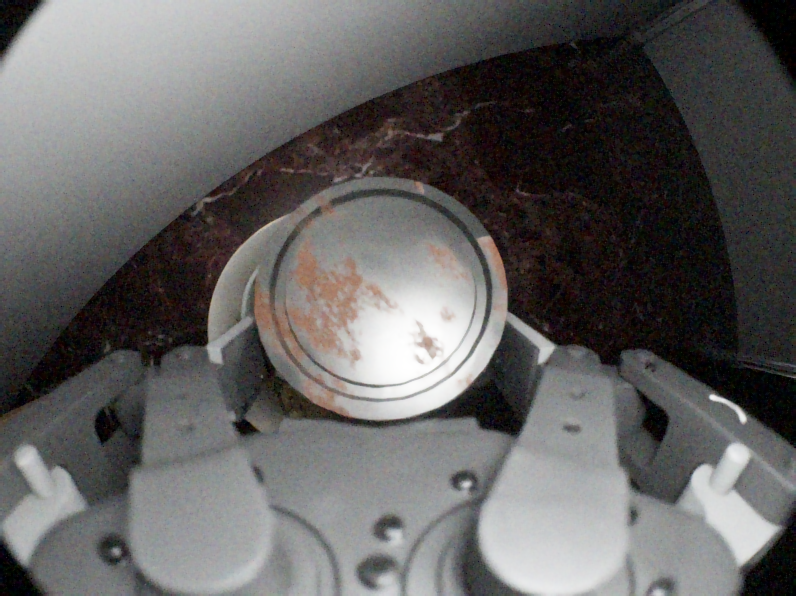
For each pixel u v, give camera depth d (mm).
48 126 65
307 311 90
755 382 518
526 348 77
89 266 186
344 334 88
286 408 239
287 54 145
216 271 257
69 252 149
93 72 65
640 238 345
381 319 89
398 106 277
